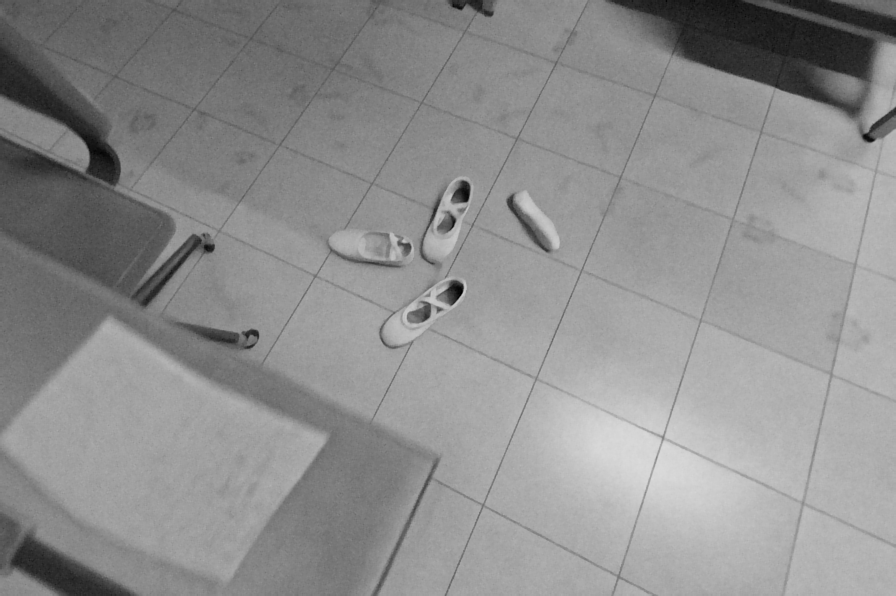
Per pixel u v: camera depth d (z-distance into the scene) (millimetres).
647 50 1342
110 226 702
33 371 257
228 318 1111
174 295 1135
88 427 245
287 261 1156
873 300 1077
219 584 220
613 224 1162
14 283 276
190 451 239
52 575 217
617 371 1041
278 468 235
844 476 957
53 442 243
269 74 1356
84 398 250
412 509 230
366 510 229
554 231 1097
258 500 230
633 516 944
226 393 249
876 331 1053
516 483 971
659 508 947
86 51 1407
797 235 1137
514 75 1327
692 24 1370
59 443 242
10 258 281
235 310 1117
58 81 510
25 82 504
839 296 1083
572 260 1133
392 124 1283
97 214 710
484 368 1053
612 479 968
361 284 1129
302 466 235
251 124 1298
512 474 977
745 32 1354
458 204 1147
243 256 1164
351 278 1135
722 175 1199
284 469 234
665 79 1306
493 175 1220
